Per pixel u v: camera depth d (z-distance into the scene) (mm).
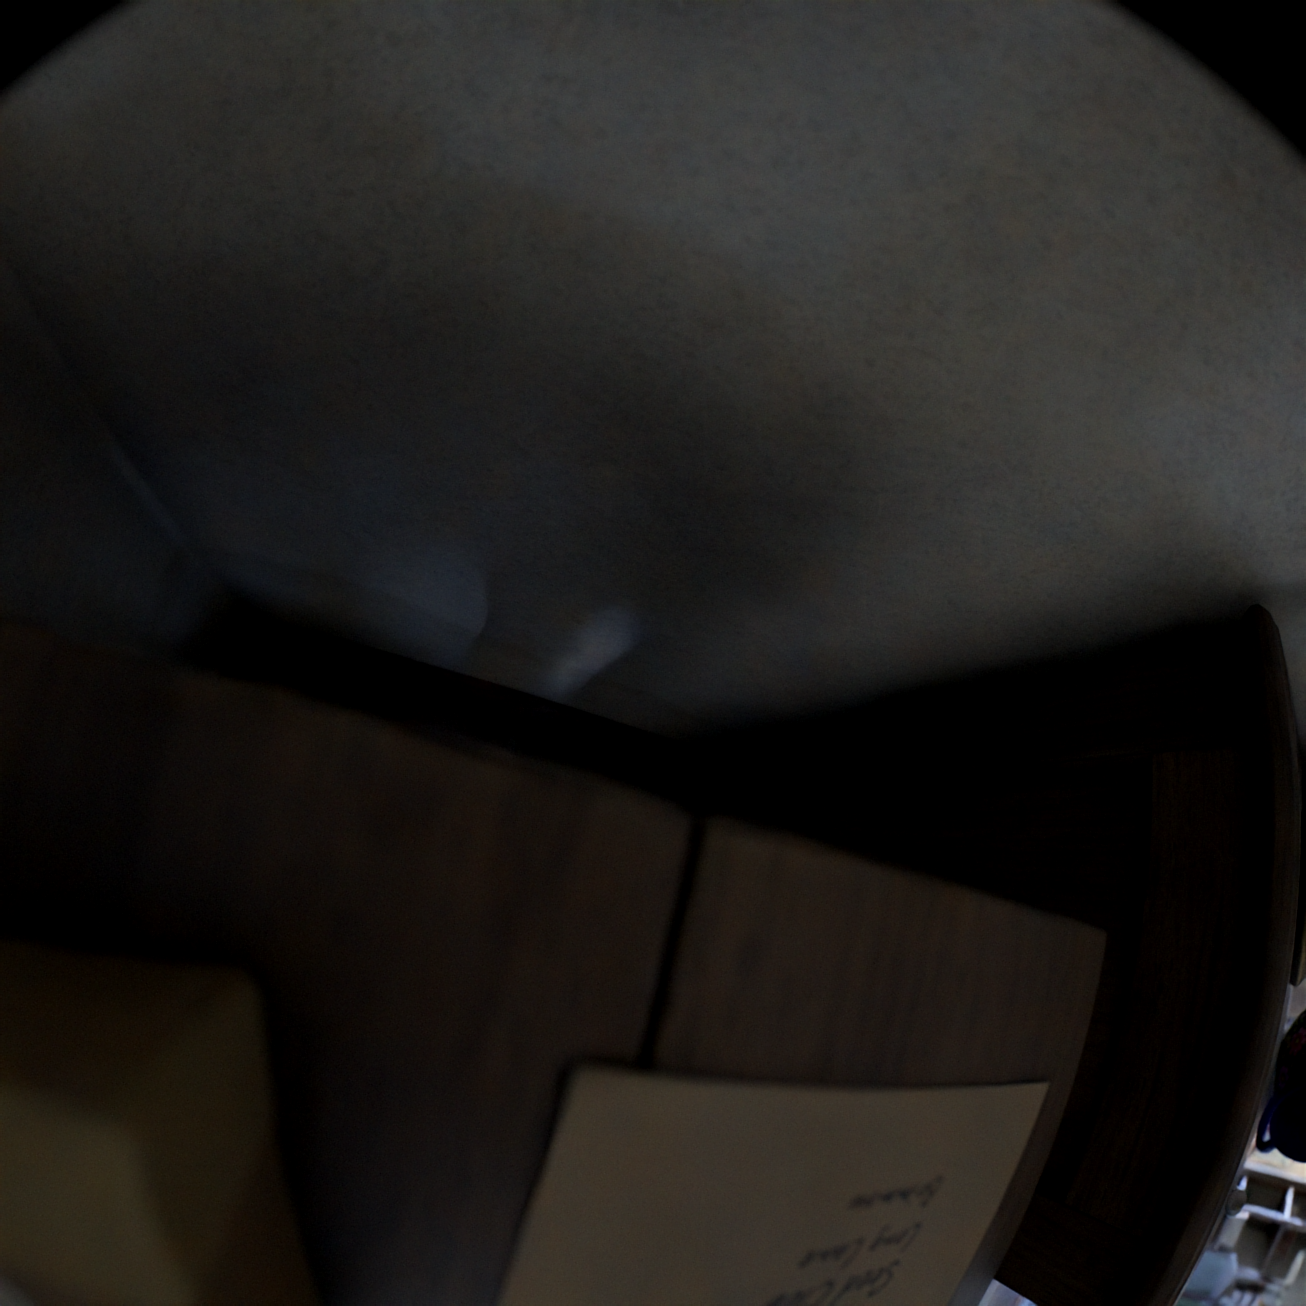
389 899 67
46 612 233
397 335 173
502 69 56
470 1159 69
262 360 181
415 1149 66
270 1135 56
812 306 132
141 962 52
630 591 388
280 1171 57
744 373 173
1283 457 75
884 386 157
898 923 98
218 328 153
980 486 188
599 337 169
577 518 307
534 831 75
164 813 57
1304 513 86
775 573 317
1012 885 294
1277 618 143
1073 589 223
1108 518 165
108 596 303
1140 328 78
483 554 372
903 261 102
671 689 583
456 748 72
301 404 217
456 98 65
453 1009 70
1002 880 302
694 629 427
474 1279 67
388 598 483
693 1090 80
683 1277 79
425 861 69
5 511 159
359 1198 62
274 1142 57
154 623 390
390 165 88
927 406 158
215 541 389
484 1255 68
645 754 884
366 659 670
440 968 69
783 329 146
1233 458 94
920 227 87
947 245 89
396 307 156
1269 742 131
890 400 163
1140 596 198
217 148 61
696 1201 80
